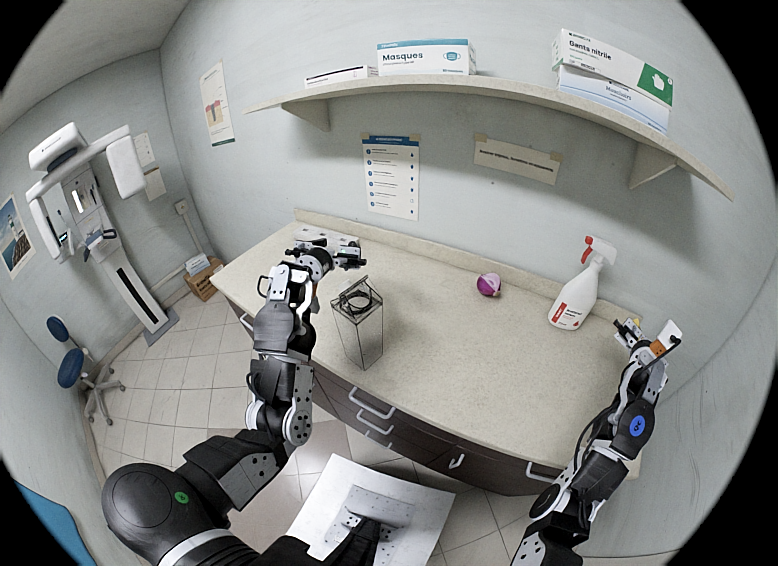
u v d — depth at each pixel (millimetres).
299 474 935
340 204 900
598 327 501
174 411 1123
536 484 437
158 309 1652
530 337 521
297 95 454
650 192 286
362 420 655
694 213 195
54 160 336
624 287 445
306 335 350
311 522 476
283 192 1044
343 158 764
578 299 454
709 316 206
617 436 132
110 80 620
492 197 578
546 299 613
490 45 333
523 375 447
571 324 500
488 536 583
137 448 819
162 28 579
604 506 370
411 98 526
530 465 351
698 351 255
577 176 408
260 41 576
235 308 864
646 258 363
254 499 787
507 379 447
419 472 934
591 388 375
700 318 242
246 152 1020
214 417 1146
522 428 355
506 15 256
